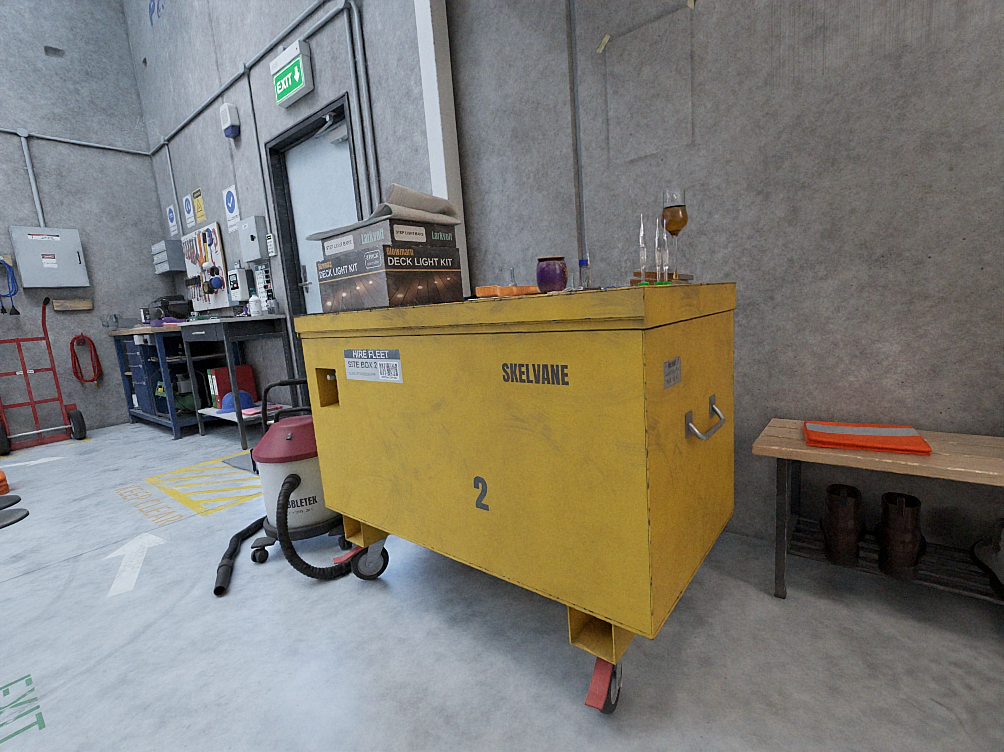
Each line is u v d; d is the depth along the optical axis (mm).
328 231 1264
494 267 2121
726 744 887
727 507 1216
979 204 1138
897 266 1252
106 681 1170
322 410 1429
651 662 1098
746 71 1393
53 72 4048
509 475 981
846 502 1163
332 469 1451
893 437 1188
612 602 869
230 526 2018
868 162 1254
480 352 974
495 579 1478
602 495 844
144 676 1177
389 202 1141
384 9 2285
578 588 914
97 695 1127
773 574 1395
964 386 1208
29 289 3981
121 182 4434
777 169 1385
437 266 1248
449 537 1142
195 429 4011
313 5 2586
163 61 4047
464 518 1095
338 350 1316
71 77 4138
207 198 3946
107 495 2528
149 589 1573
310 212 3172
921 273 1224
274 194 3228
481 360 976
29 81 3937
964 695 951
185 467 2930
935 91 1153
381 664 1156
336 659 1185
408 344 1118
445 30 2022
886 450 1126
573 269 1868
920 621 1162
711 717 945
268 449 1685
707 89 1465
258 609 1417
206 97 3646
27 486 2792
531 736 934
